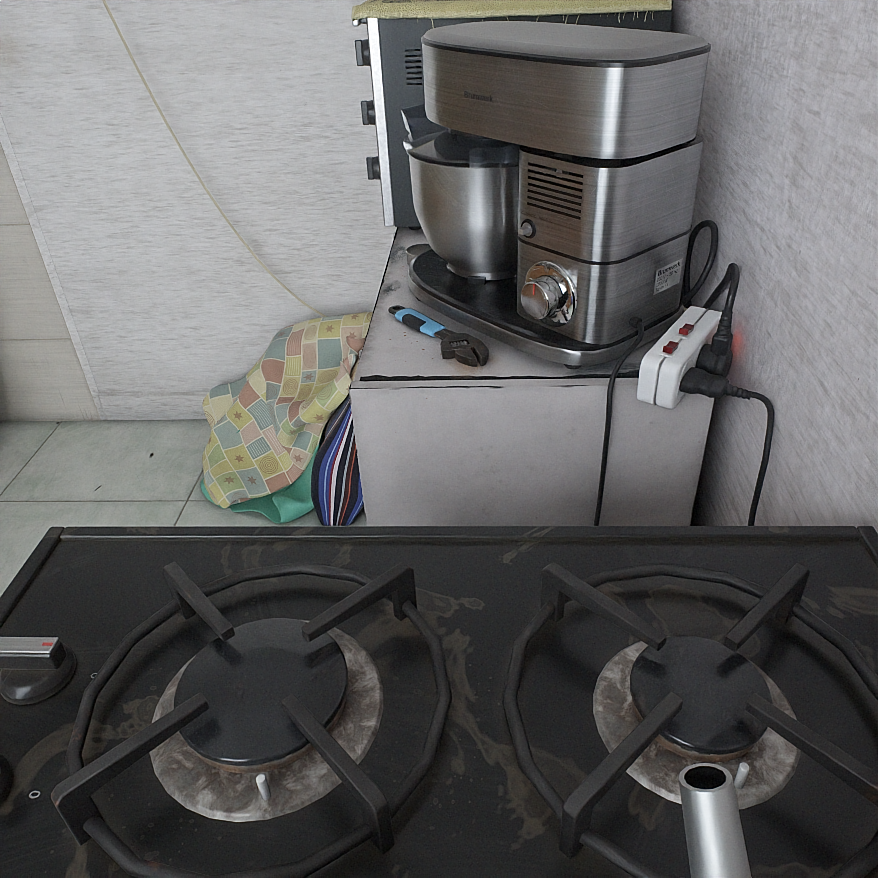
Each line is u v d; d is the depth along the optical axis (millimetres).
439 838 359
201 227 1964
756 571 494
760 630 454
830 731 397
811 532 515
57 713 426
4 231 1988
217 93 1775
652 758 385
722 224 896
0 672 439
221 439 1980
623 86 696
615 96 702
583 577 496
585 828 343
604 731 399
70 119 1825
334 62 1725
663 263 842
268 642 430
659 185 776
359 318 1965
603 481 888
